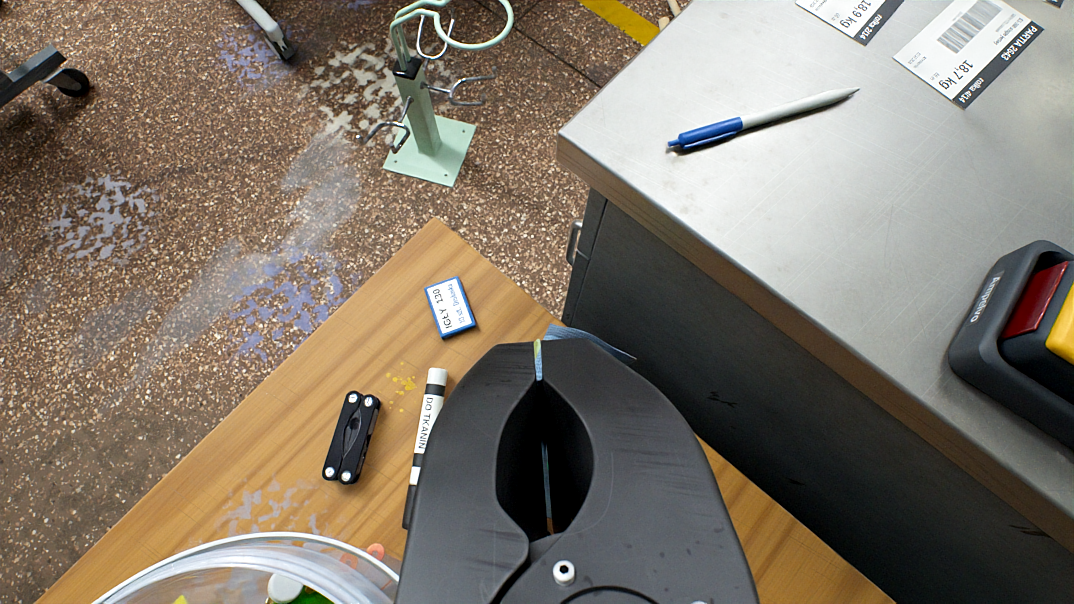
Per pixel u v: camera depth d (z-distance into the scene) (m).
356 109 1.507
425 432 0.453
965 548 0.426
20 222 1.407
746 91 0.374
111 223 1.404
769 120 0.360
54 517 1.181
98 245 1.384
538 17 1.603
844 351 0.322
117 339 1.306
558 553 0.098
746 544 0.440
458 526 0.105
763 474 0.647
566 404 0.136
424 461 0.120
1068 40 0.386
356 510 0.451
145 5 1.633
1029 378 0.281
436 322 0.493
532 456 0.155
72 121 1.504
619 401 0.133
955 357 0.304
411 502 0.436
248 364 1.284
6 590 1.136
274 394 0.482
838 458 0.467
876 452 0.412
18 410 1.255
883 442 0.394
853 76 0.377
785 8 0.397
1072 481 0.293
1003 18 0.392
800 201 0.347
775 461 0.584
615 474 0.112
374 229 1.392
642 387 0.138
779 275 0.332
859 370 0.326
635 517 0.103
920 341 0.318
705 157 0.358
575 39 1.576
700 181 0.352
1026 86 0.373
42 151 1.475
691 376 0.570
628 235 0.432
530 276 1.348
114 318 1.323
